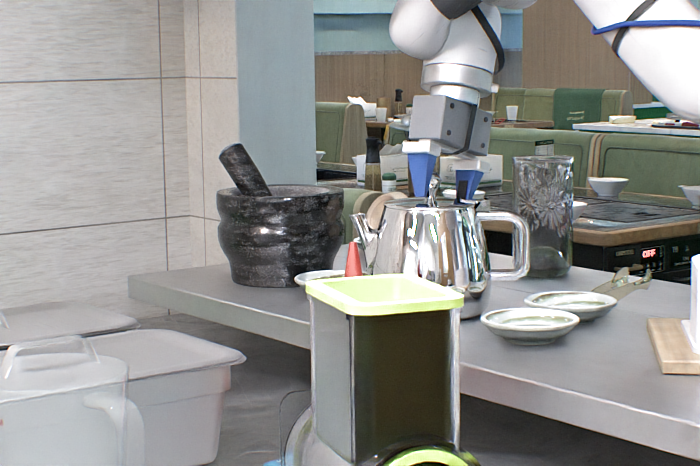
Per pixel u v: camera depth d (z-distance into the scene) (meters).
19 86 1.808
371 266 1.467
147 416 1.208
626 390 1.155
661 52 1.167
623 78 9.070
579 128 6.995
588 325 1.421
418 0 1.429
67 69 1.847
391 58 9.305
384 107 9.107
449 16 1.421
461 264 1.426
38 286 1.854
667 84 1.170
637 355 1.283
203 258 1.968
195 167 1.961
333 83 9.031
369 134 9.258
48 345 1.307
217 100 1.897
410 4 1.440
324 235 1.663
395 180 4.378
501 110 9.809
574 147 5.517
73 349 1.303
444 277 1.420
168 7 1.930
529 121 8.535
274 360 1.678
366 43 9.187
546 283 1.672
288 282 1.665
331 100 9.035
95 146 1.884
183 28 1.948
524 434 1.346
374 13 9.117
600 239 3.532
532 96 9.564
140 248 1.943
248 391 1.529
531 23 9.694
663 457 1.266
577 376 1.206
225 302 1.588
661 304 1.529
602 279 1.694
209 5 1.889
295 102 1.904
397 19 1.457
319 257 1.671
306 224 1.651
